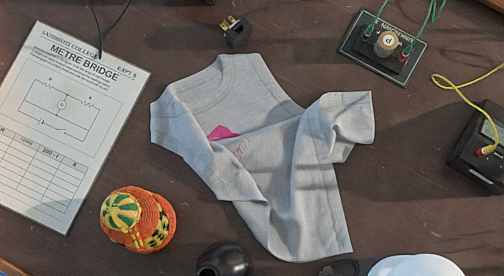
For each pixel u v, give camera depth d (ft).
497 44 4.028
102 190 3.878
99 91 3.955
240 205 3.835
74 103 3.943
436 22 4.046
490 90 3.986
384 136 3.939
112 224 2.854
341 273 3.819
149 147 3.917
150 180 3.889
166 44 4.011
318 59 4.005
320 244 3.833
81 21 4.028
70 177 3.878
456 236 3.855
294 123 3.903
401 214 3.871
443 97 3.977
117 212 2.793
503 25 4.046
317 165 3.860
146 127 3.935
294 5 4.054
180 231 3.846
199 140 3.813
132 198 2.934
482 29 4.041
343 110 3.923
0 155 3.894
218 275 3.251
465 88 3.986
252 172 3.881
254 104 3.953
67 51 3.990
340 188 3.891
